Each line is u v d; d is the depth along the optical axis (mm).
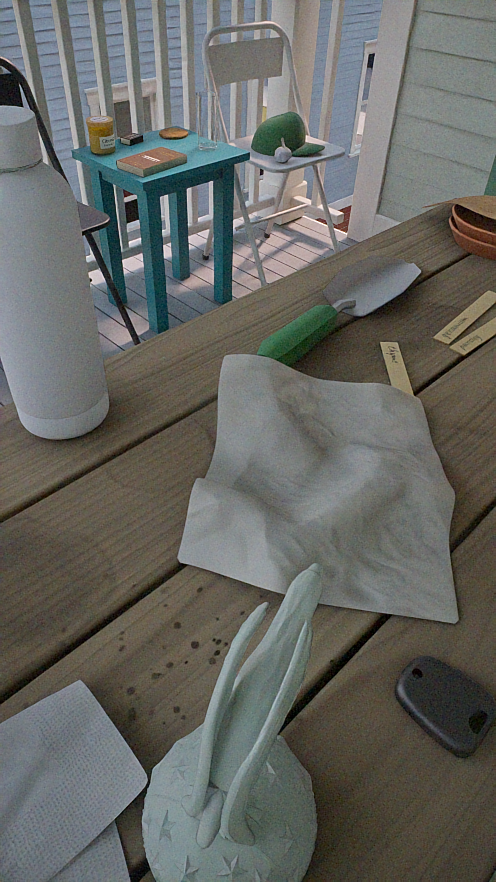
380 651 338
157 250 1831
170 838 244
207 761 211
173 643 338
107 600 357
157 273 1879
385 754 297
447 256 714
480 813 280
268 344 513
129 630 343
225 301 2180
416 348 566
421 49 2059
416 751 299
